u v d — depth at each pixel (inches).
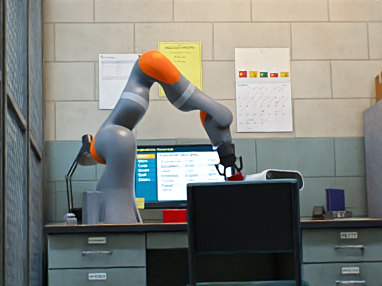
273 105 212.71
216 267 205.67
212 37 213.78
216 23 214.24
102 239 177.63
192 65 212.52
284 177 184.59
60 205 206.73
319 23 215.98
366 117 210.91
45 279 204.56
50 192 206.92
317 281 179.61
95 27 212.12
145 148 201.81
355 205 211.42
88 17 212.29
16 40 156.23
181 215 185.38
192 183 156.72
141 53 212.15
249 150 211.22
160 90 211.25
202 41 213.50
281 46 214.67
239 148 211.11
